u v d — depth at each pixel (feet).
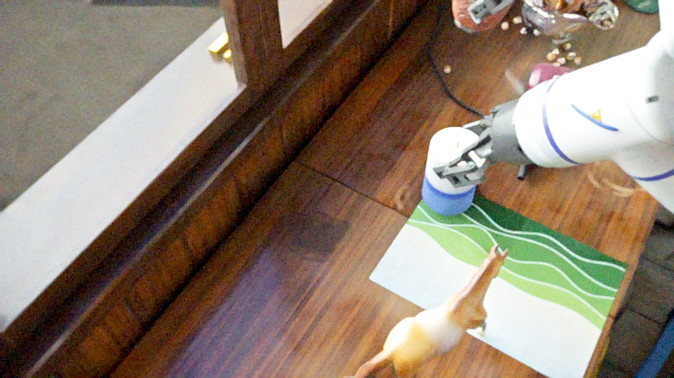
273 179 3.314
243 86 2.771
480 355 2.649
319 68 3.085
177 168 2.579
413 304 2.793
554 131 2.174
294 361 2.647
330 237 3.004
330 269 2.905
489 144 2.565
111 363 2.702
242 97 2.778
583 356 2.638
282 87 2.966
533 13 3.554
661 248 5.795
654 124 1.881
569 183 3.173
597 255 2.923
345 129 3.413
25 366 2.180
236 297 2.828
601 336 2.690
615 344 5.258
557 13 3.754
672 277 5.618
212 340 2.709
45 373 2.233
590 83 2.050
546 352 2.651
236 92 2.750
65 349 2.275
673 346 4.774
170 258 2.751
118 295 2.420
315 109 3.391
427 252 2.948
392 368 2.623
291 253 2.959
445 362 2.634
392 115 3.468
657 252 5.770
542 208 3.086
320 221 3.063
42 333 2.251
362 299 2.812
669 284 5.578
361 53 3.606
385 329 2.726
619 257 2.917
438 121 3.437
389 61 3.725
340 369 2.624
